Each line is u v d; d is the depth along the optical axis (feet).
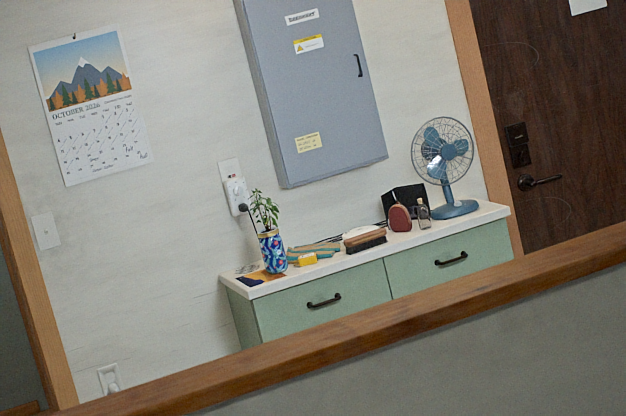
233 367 7.485
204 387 7.260
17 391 21.650
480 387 7.800
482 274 8.090
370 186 15.429
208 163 14.799
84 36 14.202
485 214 14.654
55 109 14.189
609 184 16.419
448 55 15.560
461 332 7.722
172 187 14.700
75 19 14.171
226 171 14.851
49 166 14.253
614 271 8.001
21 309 21.475
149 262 14.709
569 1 15.978
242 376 7.298
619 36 16.245
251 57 14.633
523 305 7.830
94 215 14.462
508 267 8.100
